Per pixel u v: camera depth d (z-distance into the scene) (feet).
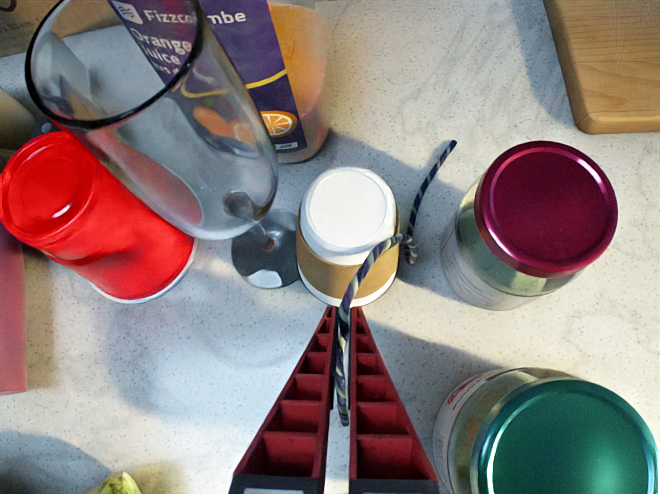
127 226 0.852
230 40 0.682
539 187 0.676
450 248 0.865
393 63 1.169
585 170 0.678
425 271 1.017
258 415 0.969
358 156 1.107
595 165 0.674
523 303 0.845
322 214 0.694
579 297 0.968
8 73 1.300
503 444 0.588
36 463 0.983
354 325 0.599
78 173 0.782
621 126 1.019
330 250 0.687
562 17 1.081
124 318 1.056
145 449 0.971
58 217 0.764
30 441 0.998
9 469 0.984
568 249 0.648
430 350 0.971
